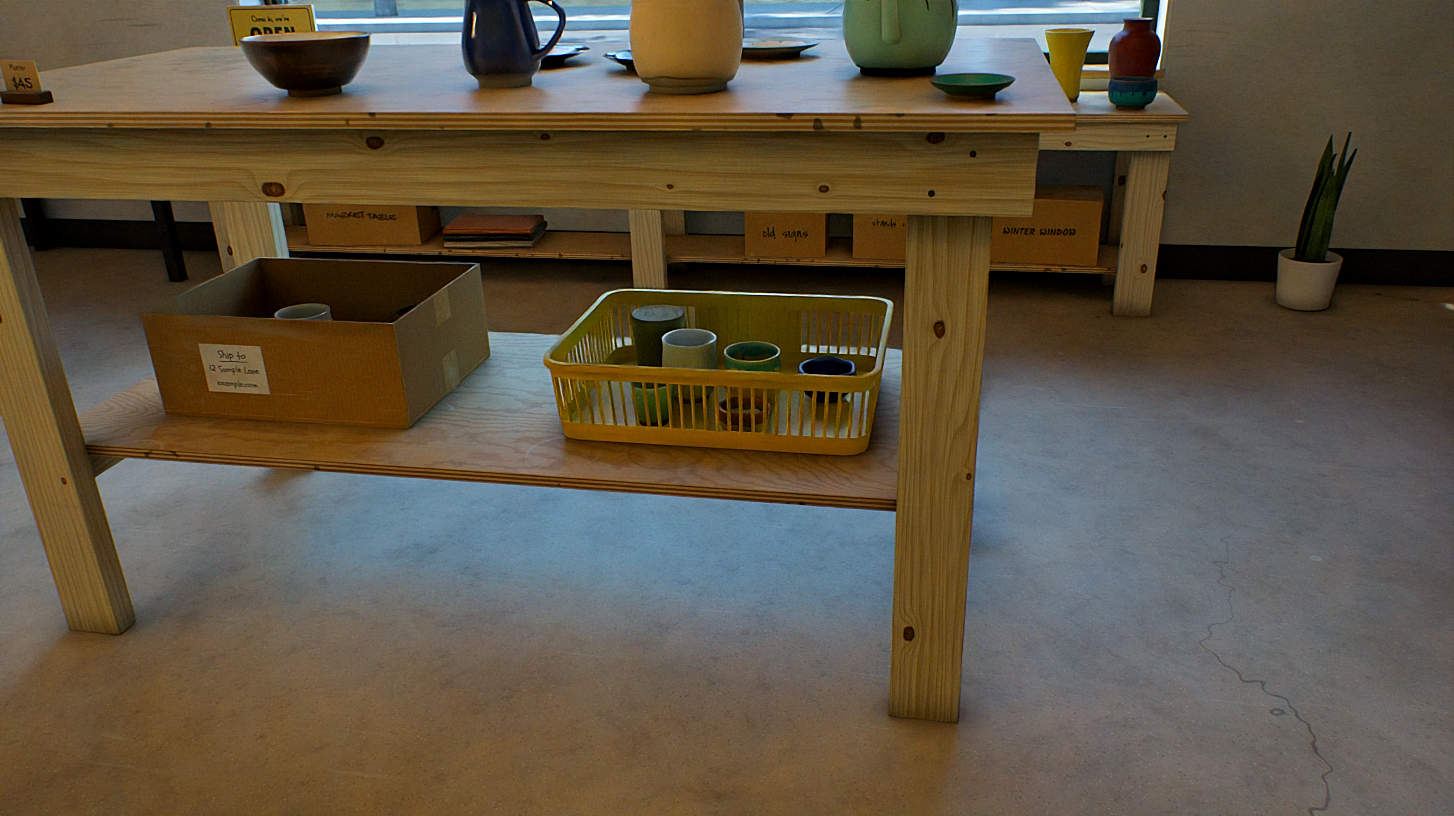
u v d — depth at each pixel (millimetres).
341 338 1552
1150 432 2208
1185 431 2208
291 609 1711
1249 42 2858
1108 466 2077
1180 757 1355
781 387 1436
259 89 1378
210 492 2083
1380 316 2797
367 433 1580
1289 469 2045
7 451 2280
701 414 1599
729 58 1218
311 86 1278
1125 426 2238
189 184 1286
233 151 1258
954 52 1542
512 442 1538
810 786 1328
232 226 1988
